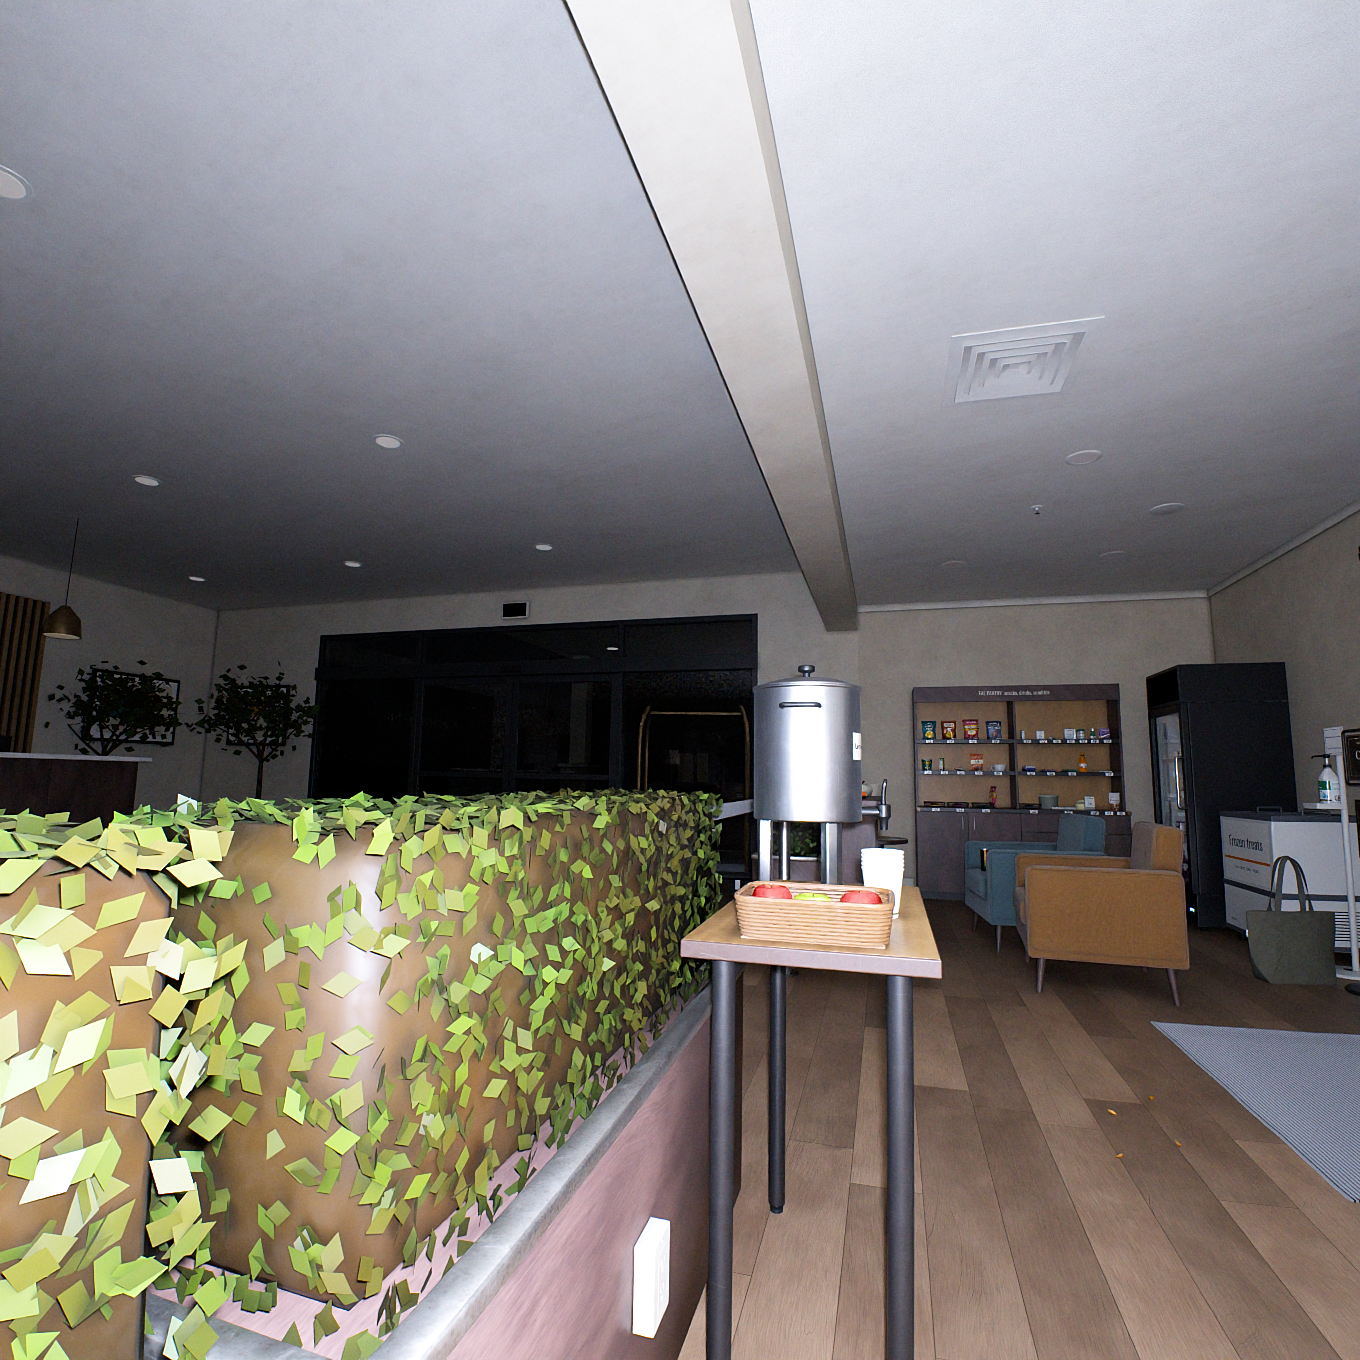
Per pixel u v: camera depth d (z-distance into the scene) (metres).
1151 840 3.424
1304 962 3.514
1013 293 2.435
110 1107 0.352
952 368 2.896
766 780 1.587
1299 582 4.722
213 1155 0.580
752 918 1.134
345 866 0.582
